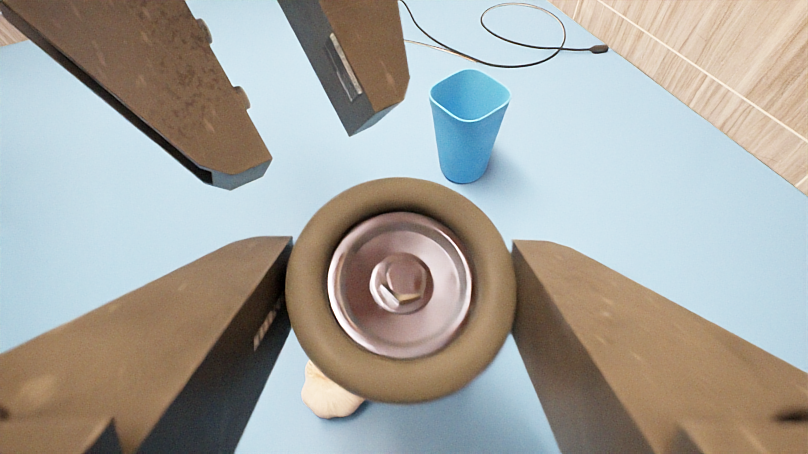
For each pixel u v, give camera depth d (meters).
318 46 0.117
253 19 0.639
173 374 0.059
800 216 0.393
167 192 0.444
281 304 0.103
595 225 0.397
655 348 0.068
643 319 0.076
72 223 0.425
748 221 0.392
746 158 0.437
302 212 0.421
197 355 0.063
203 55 0.091
